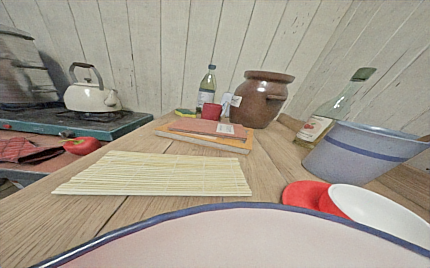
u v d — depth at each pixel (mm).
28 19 564
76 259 52
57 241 119
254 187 221
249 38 586
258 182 235
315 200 203
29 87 524
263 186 227
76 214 142
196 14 542
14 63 471
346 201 191
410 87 300
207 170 236
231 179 219
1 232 119
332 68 528
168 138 353
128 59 646
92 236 126
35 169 342
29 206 143
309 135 403
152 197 175
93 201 159
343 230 82
